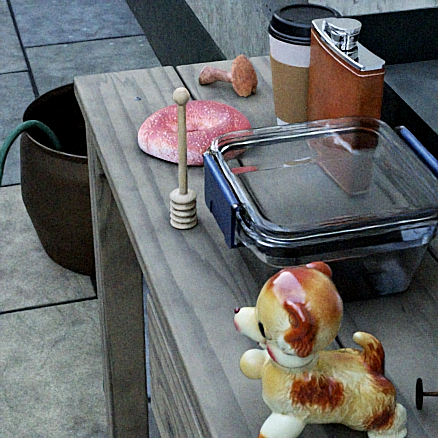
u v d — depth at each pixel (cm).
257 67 103.8
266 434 57.5
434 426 60.7
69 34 336.4
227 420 61.0
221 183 67.9
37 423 184.4
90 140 101.0
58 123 237.1
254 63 104.6
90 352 201.2
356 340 56.7
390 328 68.5
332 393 56.4
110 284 108.9
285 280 53.7
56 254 222.5
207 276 73.3
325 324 53.2
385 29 101.9
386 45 102.6
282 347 53.6
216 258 75.2
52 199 211.6
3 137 276.0
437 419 61.2
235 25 233.7
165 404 74.4
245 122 88.3
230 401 62.4
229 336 67.6
